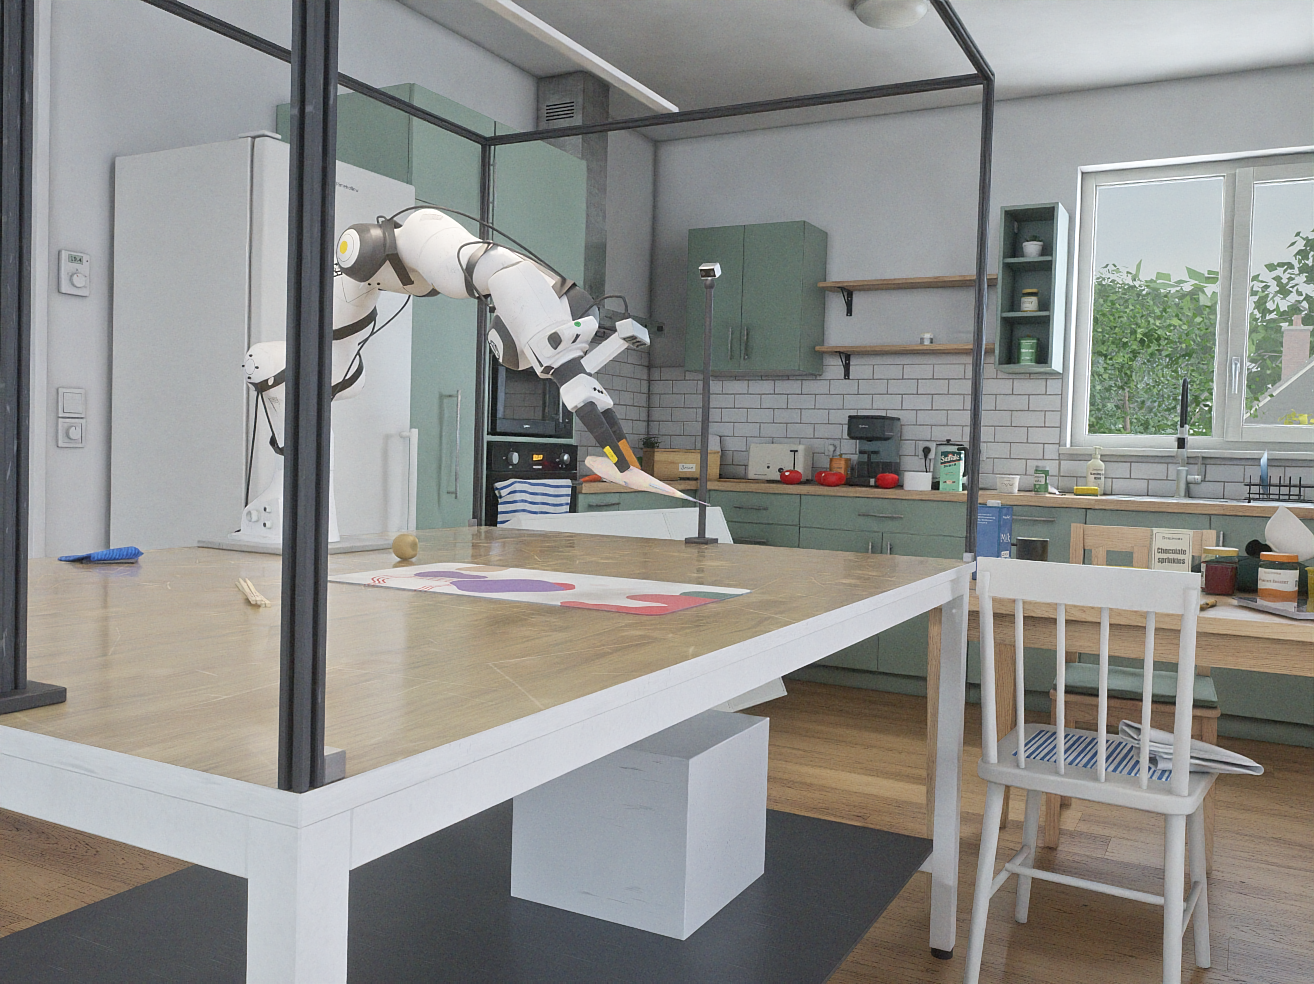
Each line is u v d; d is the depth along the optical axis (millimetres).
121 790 754
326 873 698
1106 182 5130
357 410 3257
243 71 3642
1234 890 2762
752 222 5838
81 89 3150
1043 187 5143
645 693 1046
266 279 2941
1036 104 5153
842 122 5597
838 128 5607
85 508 3214
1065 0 4073
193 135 3483
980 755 3957
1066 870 2864
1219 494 4812
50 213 3085
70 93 3121
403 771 744
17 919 2393
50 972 1678
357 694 930
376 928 1864
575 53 2262
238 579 1667
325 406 667
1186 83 4854
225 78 3581
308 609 662
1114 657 4467
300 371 663
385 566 1902
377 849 739
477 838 2305
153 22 3343
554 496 4150
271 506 2149
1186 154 4858
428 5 4294
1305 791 3632
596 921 1917
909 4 4044
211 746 760
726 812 1984
